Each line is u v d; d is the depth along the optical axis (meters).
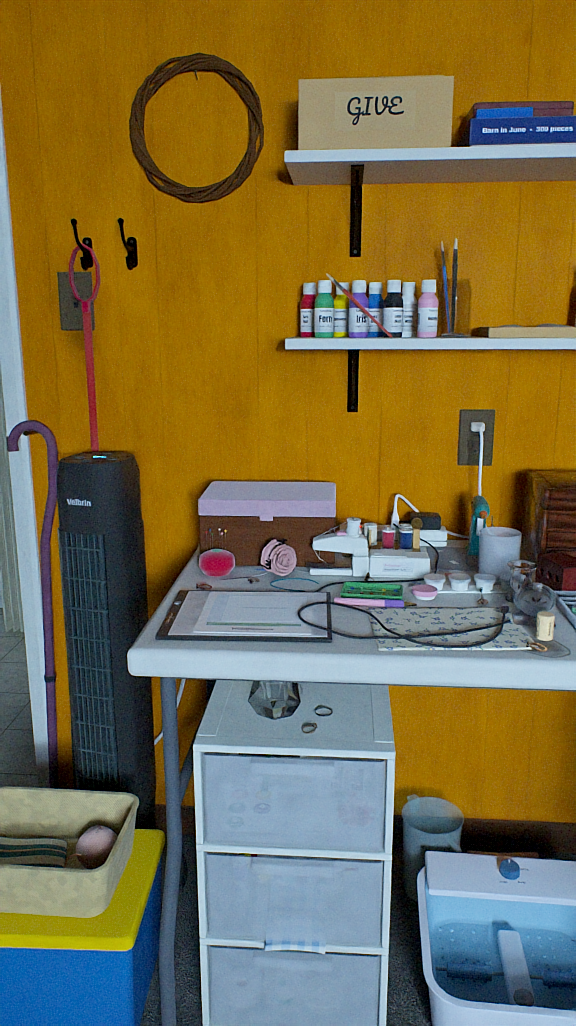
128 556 1.465
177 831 1.275
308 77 1.437
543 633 1.083
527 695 1.694
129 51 1.449
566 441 1.558
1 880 1.232
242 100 1.454
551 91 1.411
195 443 1.617
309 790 1.790
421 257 1.496
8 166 1.514
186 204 1.506
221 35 1.431
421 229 1.484
